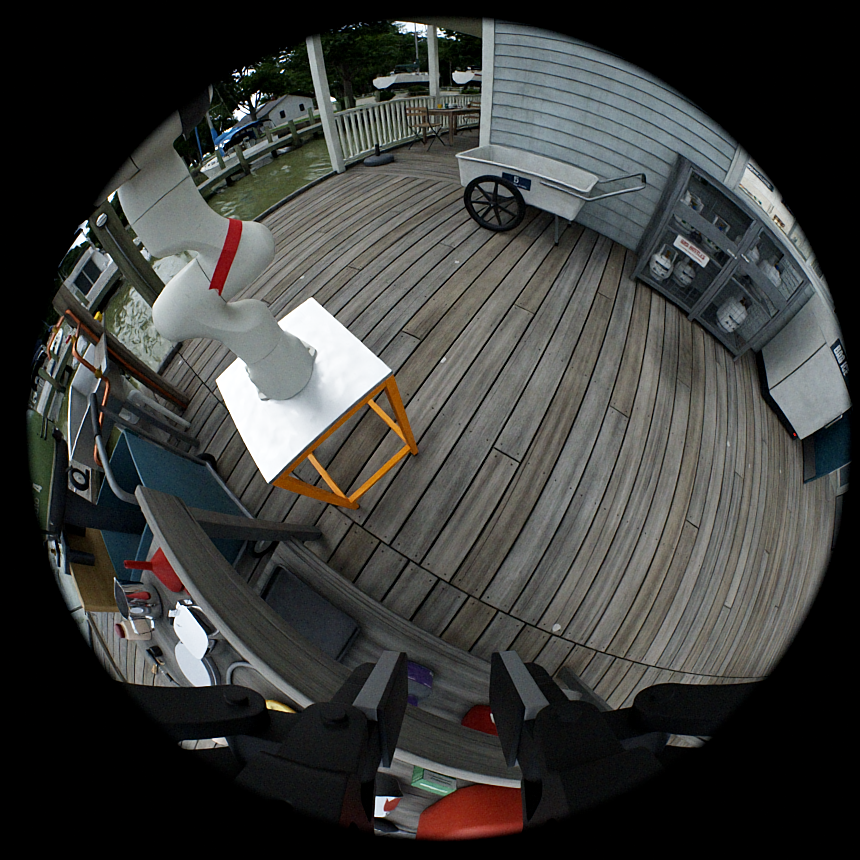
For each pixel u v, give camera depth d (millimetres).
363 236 1887
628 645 884
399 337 1489
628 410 1315
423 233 1863
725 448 1209
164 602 319
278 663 252
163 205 139
